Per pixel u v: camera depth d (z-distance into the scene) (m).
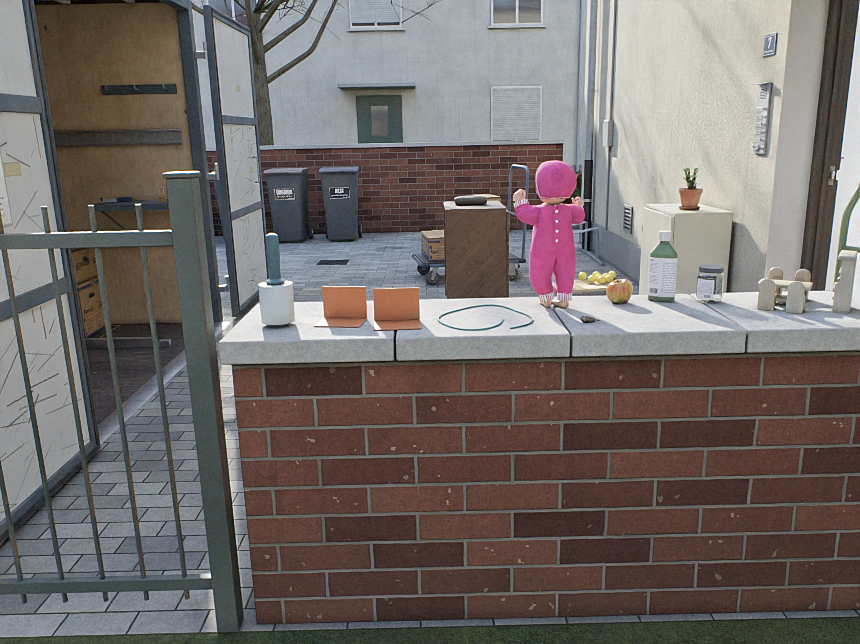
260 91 11.857
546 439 1.848
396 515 1.899
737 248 4.248
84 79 4.833
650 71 5.831
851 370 1.809
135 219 5.074
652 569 1.949
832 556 1.944
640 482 1.882
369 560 1.932
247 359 1.753
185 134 4.931
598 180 7.716
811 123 3.708
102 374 4.137
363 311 1.919
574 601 1.971
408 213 9.911
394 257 7.919
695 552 1.937
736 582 1.962
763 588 1.967
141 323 5.278
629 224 6.527
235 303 5.303
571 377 1.806
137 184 5.013
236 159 5.414
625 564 1.944
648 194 5.958
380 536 1.914
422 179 9.796
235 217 5.305
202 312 1.722
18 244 1.694
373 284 6.499
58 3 4.747
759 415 1.838
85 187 5.014
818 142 3.686
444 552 1.928
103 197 5.033
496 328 1.809
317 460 1.856
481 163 9.750
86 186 5.013
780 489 1.892
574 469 1.870
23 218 2.566
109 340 1.762
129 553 2.336
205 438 1.805
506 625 1.956
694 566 1.948
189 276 1.700
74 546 2.383
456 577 1.948
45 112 2.704
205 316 1.727
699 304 2.014
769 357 1.798
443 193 9.847
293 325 1.879
